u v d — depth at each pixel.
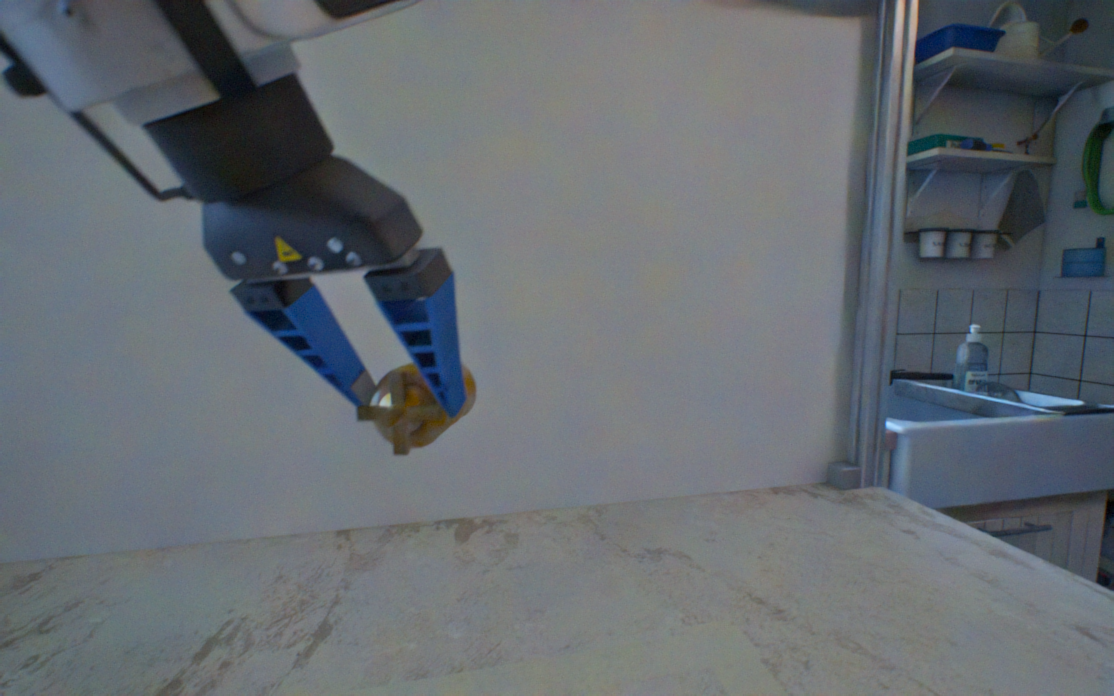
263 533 0.516
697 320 0.605
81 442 0.470
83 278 0.456
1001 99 1.788
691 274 0.597
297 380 0.508
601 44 0.543
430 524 0.548
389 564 0.468
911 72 0.603
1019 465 1.078
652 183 0.573
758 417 0.640
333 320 0.277
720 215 0.597
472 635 0.373
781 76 0.596
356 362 0.291
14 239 0.441
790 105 0.603
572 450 0.585
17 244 0.442
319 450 0.520
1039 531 1.161
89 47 0.150
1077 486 1.124
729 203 0.598
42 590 0.425
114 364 0.469
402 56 0.498
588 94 0.545
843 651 0.359
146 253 0.466
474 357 0.547
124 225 0.459
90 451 0.472
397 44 0.496
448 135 0.516
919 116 1.716
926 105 1.721
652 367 0.598
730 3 0.572
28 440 0.460
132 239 0.462
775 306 0.628
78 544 0.478
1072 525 1.183
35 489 0.465
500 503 0.572
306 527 0.525
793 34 0.594
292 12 0.169
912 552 0.496
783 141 0.606
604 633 0.376
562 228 0.554
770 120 0.599
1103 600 0.420
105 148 0.210
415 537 0.519
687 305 0.600
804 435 0.659
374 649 0.358
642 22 0.551
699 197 0.588
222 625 0.382
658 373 0.601
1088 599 0.421
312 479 0.521
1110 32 1.697
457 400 0.276
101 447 0.474
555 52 0.532
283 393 0.506
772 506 0.599
